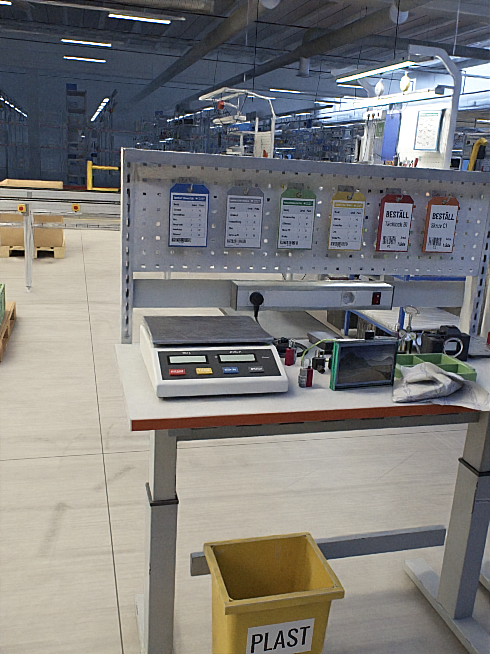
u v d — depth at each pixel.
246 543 1.669
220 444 3.165
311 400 1.389
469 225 1.912
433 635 1.955
